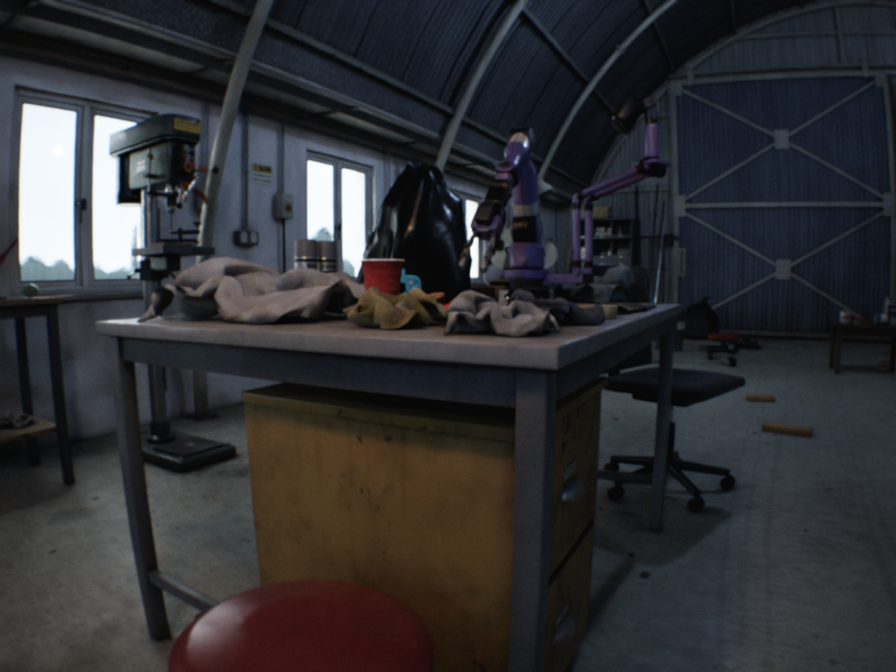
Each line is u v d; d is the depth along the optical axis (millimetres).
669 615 1300
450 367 722
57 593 1314
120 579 1437
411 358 716
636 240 8691
